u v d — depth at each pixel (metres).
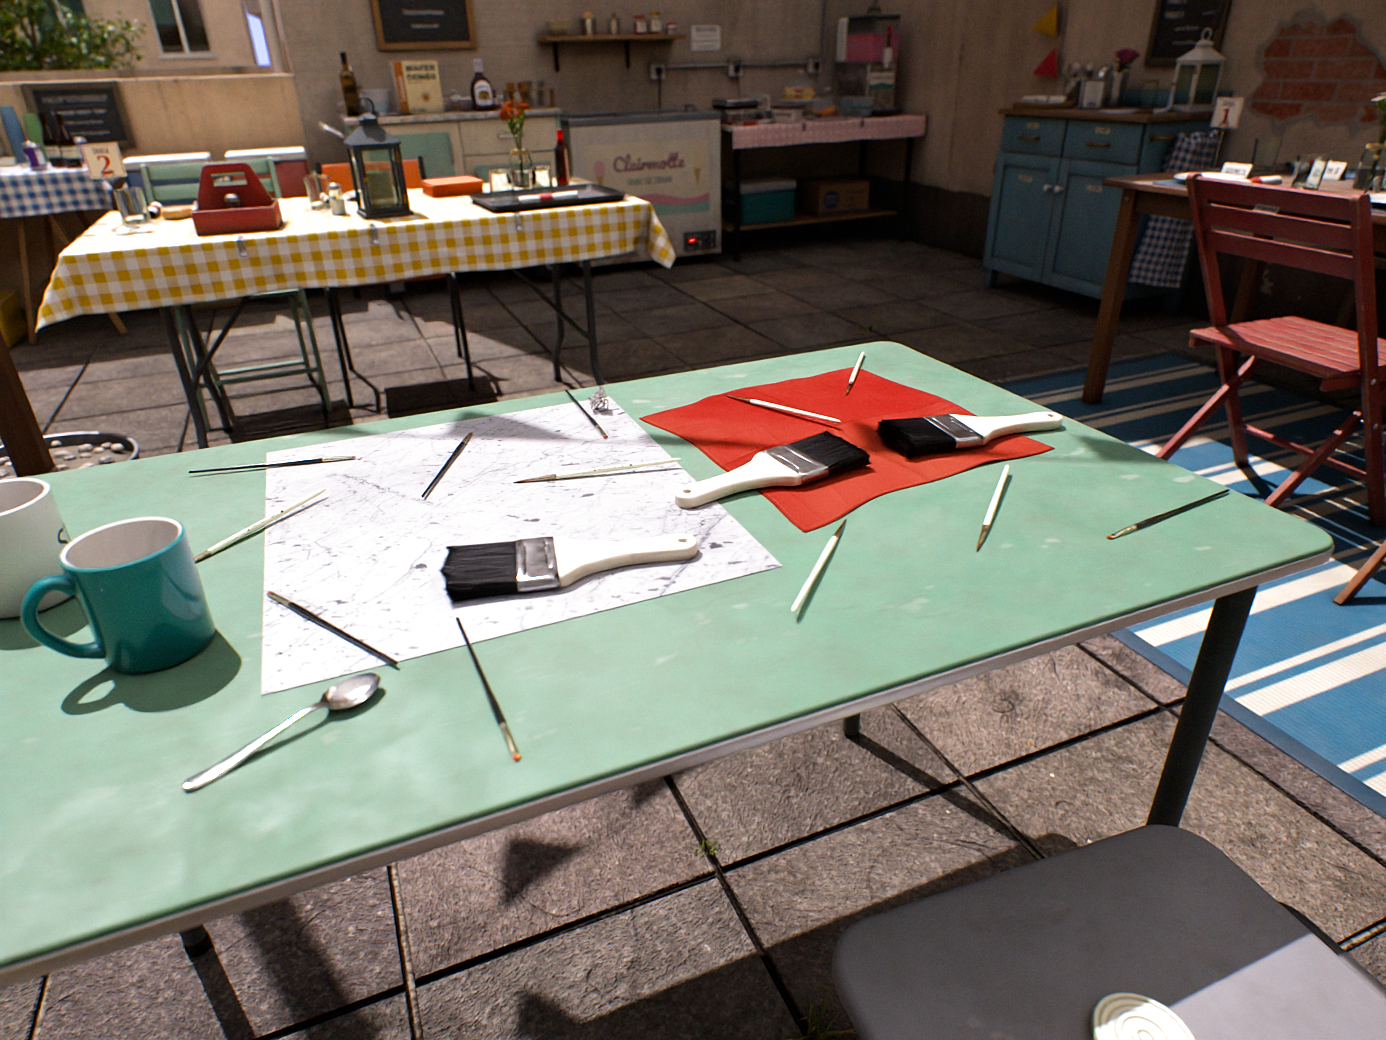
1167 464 0.915
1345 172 2.603
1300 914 0.780
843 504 0.851
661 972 1.212
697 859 1.381
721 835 1.422
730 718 0.582
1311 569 2.079
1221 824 1.414
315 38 4.591
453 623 0.688
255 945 1.266
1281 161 3.532
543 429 1.046
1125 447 0.956
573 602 0.710
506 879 1.357
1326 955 0.716
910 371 1.202
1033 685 1.735
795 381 1.169
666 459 0.932
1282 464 2.594
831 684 0.611
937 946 0.733
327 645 0.667
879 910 1.290
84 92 4.314
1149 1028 0.656
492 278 5.146
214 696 0.617
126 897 0.469
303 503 0.874
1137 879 0.786
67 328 4.389
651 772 0.554
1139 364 3.441
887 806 1.469
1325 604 1.950
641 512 0.848
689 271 5.169
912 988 0.700
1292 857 1.354
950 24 5.082
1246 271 3.122
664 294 4.684
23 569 0.698
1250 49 3.555
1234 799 1.460
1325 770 1.507
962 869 1.350
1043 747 1.581
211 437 3.030
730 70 5.449
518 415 1.090
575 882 1.348
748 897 1.316
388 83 4.805
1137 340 3.732
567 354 3.774
